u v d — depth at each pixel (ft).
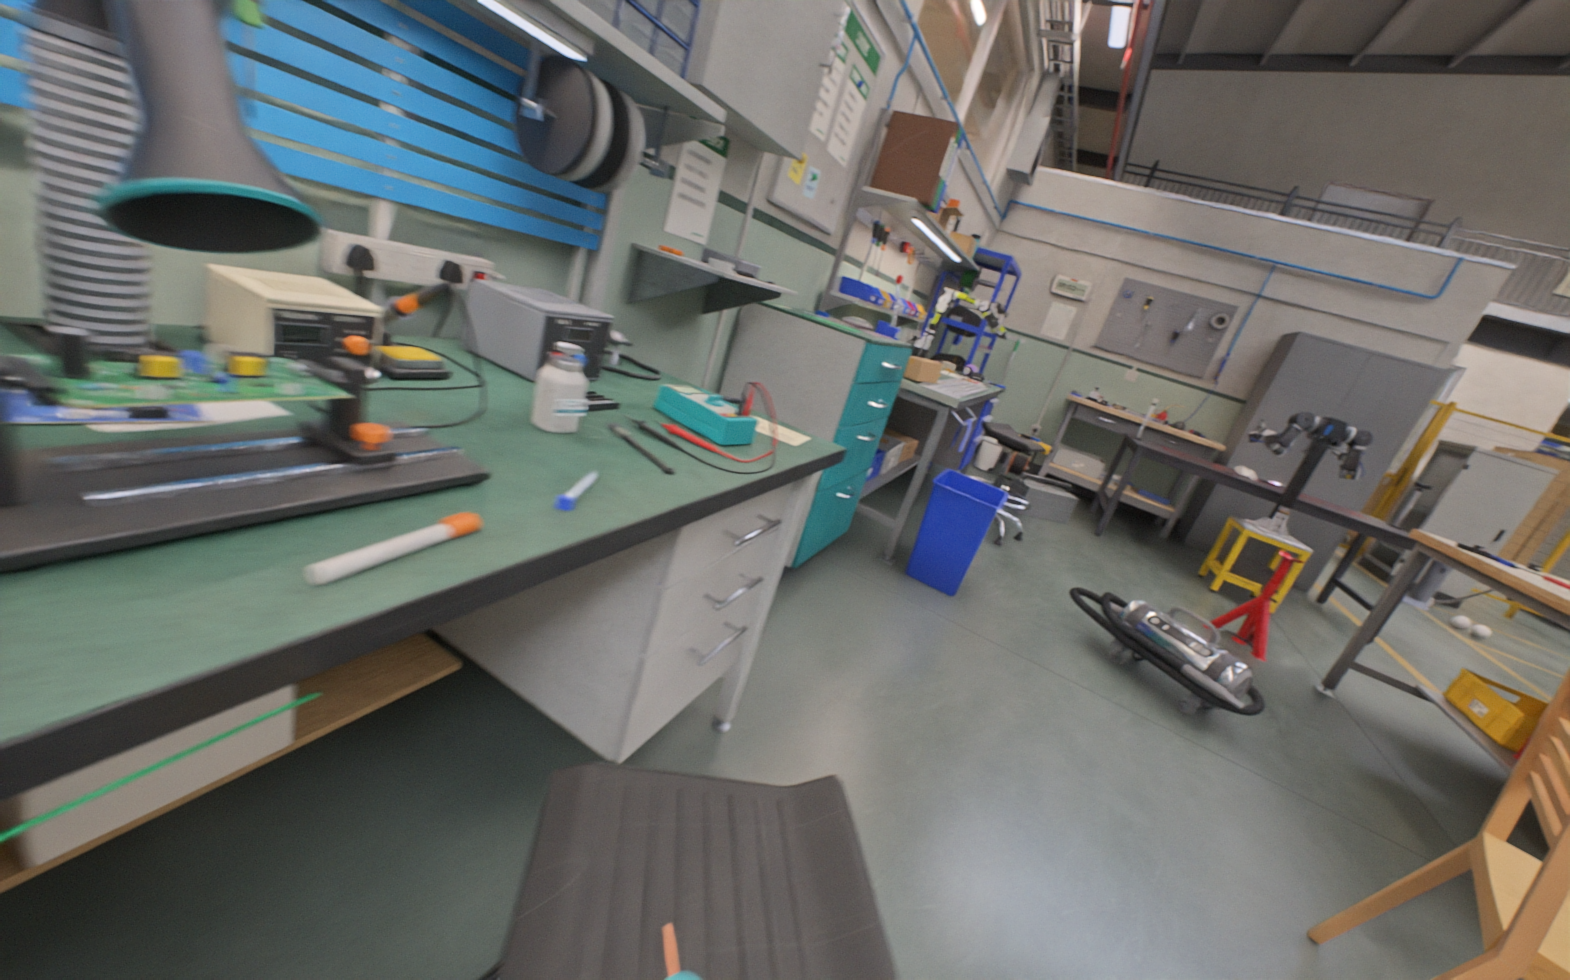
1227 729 7.418
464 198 3.593
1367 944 4.790
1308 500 13.240
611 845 1.867
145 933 2.680
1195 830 5.462
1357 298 15.374
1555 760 3.516
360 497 1.711
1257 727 7.705
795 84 5.508
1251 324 16.392
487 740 4.131
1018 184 18.341
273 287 2.421
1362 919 4.440
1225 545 16.135
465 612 1.604
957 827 4.657
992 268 16.521
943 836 4.534
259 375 1.586
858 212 8.673
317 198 3.113
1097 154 23.911
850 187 8.552
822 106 6.952
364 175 3.094
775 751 4.832
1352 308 15.444
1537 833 7.298
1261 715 8.063
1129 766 6.081
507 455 2.391
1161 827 5.362
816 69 5.710
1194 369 17.043
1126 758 6.197
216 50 1.717
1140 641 7.812
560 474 2.373
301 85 2.739
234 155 1.665
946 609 8.222
